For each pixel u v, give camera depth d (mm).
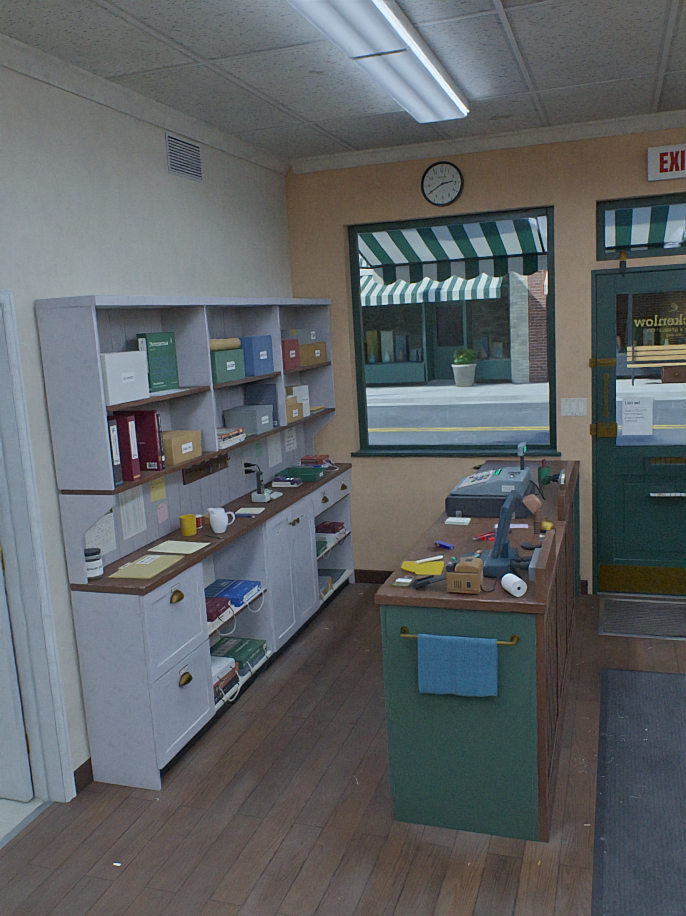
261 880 2812
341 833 3044
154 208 3986
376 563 5860
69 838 3109
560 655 3622
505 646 2834
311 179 5490
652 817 3025
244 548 4434
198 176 4387
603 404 5165
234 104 4007
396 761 3054
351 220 5455
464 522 3825
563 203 5017
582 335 5125
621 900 2613
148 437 3548
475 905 2635
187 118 4161
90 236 3502
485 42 3298
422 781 3034
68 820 3224
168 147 4094
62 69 3251
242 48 3202
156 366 3702
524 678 2833
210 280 4535
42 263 3210
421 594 2907
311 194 5509
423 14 2950
